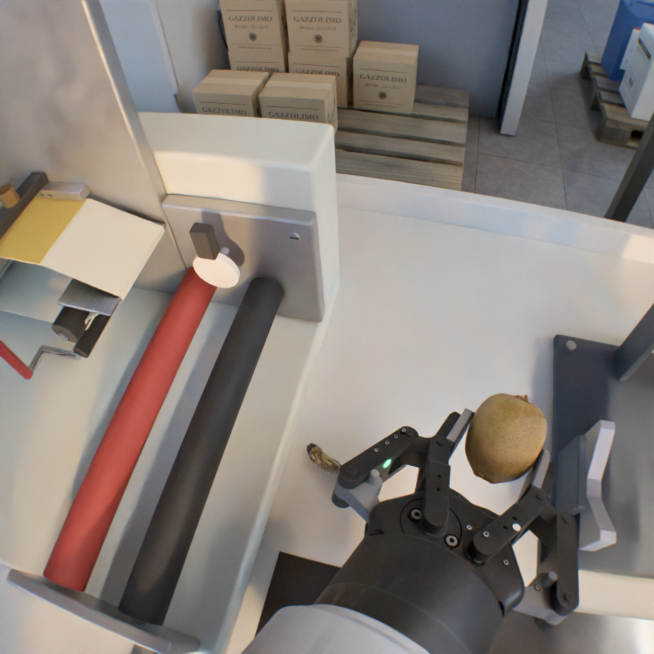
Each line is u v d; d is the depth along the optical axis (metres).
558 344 0.451
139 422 0.344
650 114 1.974
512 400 0.280
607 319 0.479
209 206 0.365
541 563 0.226
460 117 2.011
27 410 0.413
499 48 1.956
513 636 0.318
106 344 0.452
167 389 0.373
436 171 1.792
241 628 0.333
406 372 0.456
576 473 0.334
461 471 0.398
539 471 0.260
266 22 1.814
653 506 0.354
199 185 0.364
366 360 0.466
